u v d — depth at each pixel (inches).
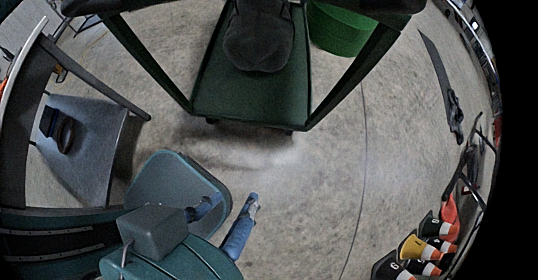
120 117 31.80
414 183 25.93
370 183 29.40
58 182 39.16
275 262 27.14
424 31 42.34
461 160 19.35
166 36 51.33
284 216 30.52
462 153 19.90
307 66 31.35
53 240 5.10
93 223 11.43
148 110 42.30
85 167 29.19
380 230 24.64
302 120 28.10
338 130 34.62
